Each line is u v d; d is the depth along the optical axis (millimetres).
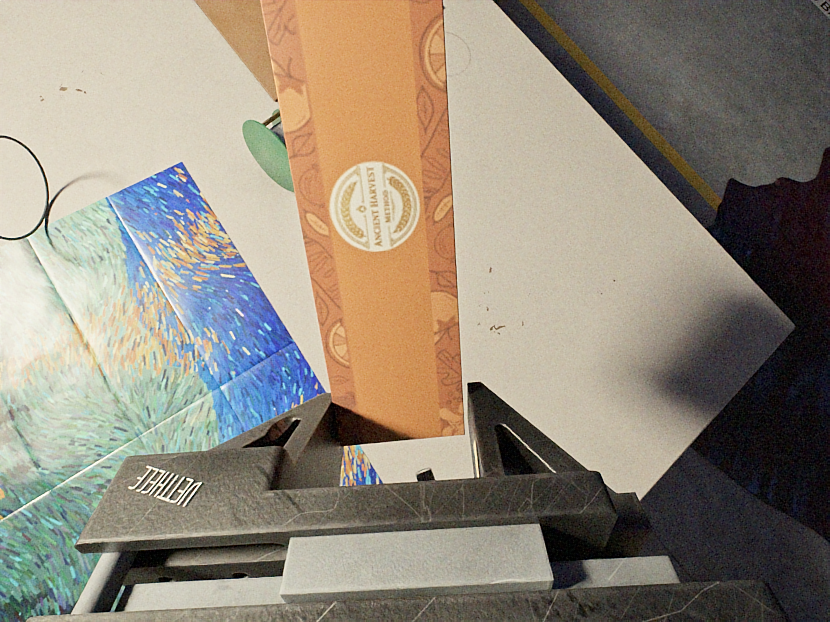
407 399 118
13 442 344
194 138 418
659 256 456
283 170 388
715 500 1230
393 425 121
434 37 88
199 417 366
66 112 407
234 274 395
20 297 368
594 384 417
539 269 435
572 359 419
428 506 68
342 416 120
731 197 1456
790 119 1565
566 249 444
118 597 331
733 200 1455
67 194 391
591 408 411
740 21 1636
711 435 1263
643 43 1553
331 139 94
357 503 69
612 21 1556
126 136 410
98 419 355
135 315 376
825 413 1329
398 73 90
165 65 430
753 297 460
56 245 380
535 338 419
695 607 54
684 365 433
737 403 1300
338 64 89
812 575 1220
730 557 1201
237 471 76
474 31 487
